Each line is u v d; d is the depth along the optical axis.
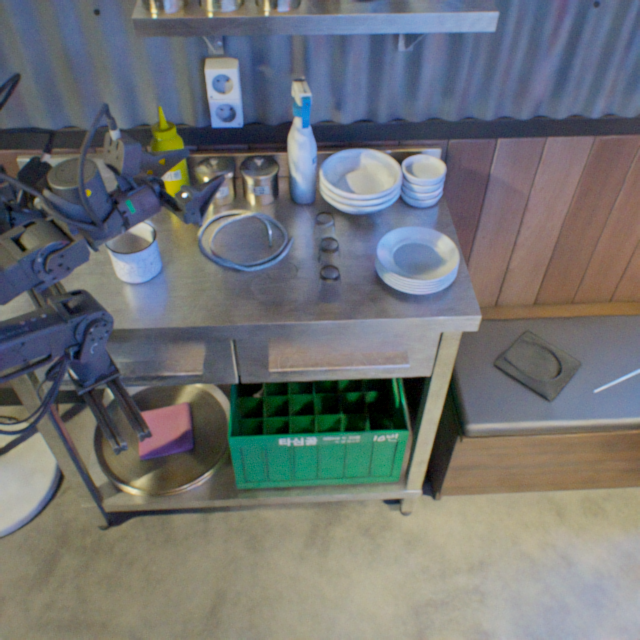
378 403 1.758
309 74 1.246
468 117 1.368
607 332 1.653
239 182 1.382
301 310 1.126
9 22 1.147
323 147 1.369
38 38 1.182
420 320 1.120
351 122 1.333
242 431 1.700
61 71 1.226
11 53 1.200
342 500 1.668
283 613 1.588
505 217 1.539
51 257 0.792
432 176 1.296
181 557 1.682
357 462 1.578
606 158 1.428
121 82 1.243
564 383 1.532
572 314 1.750
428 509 1.777
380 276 1.161
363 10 0.979
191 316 1.115
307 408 1.757
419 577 1.650
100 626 1.565
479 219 1.542
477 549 1.701
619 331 1.656
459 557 1.686
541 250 1.626
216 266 1.201
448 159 1.408
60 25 1.154
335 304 1.136
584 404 1.500
